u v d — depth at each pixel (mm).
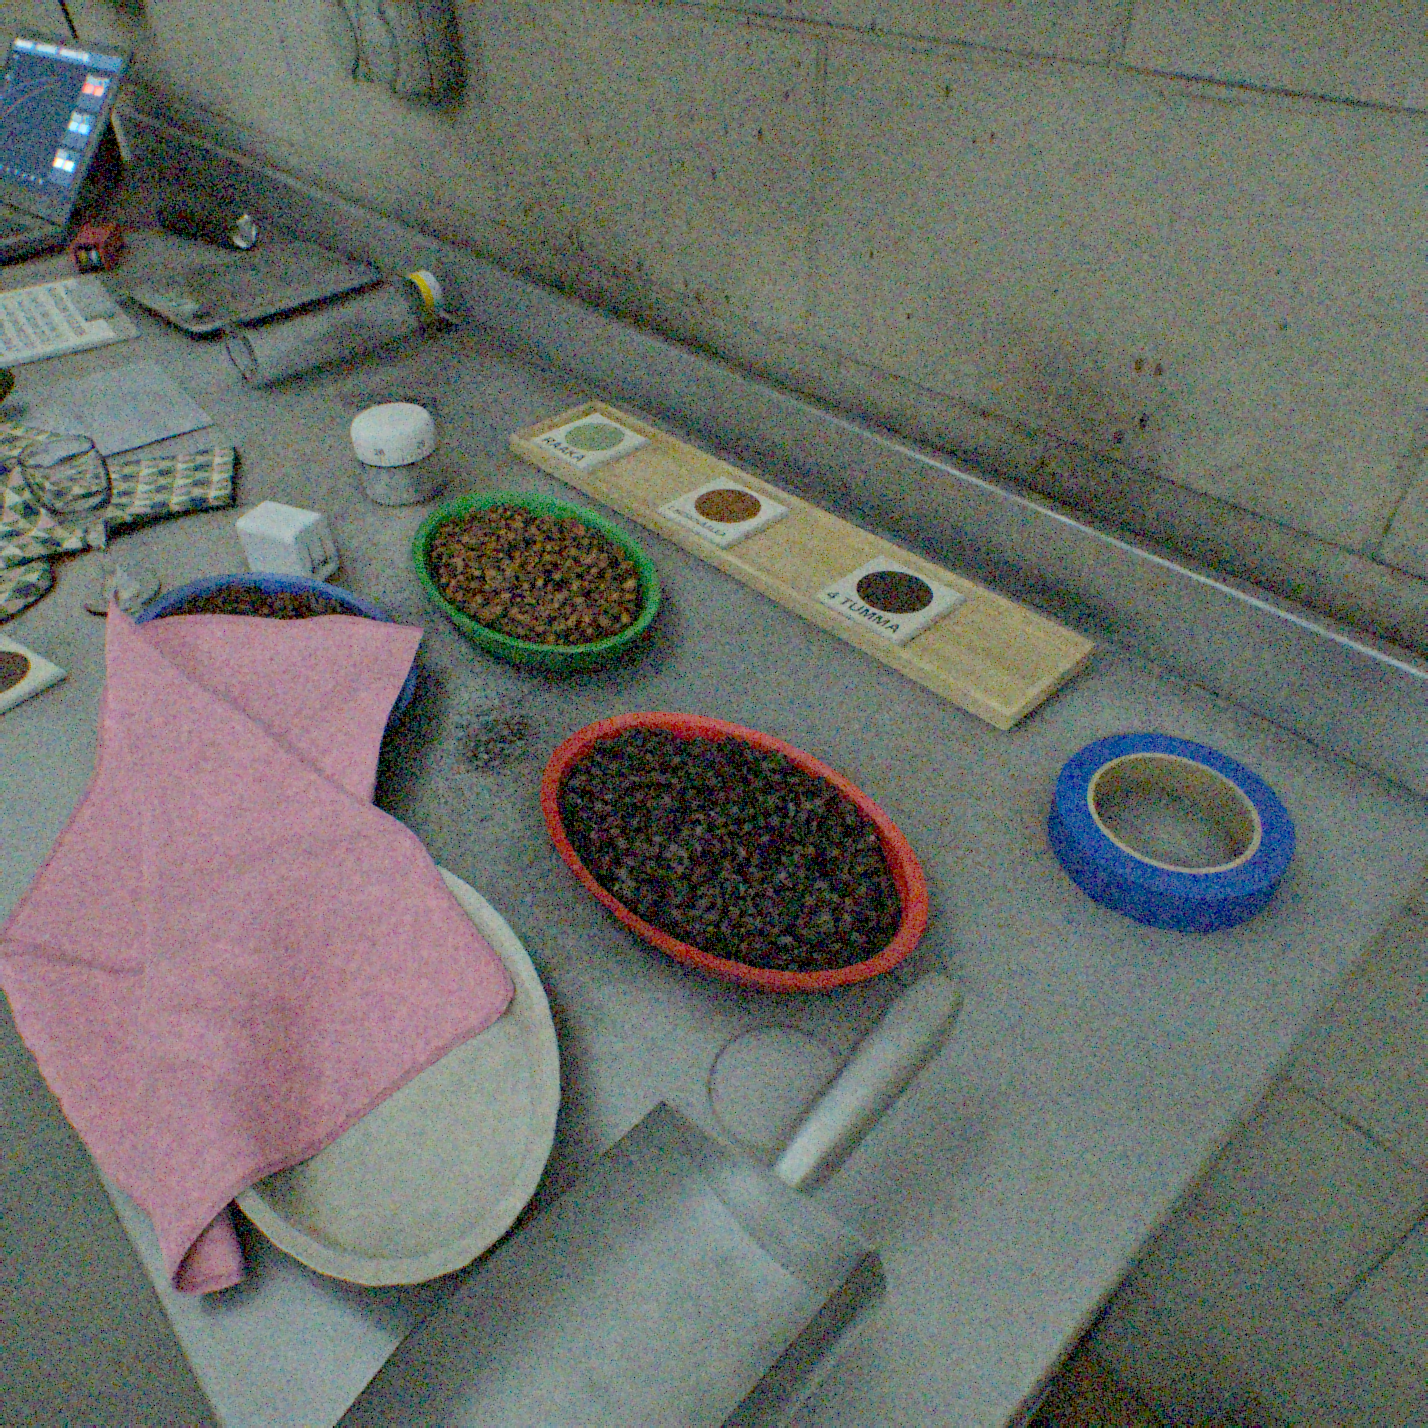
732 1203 396
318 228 1251
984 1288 386
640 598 688
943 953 496
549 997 482
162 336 1086
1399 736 558
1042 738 606
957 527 721
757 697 638
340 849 509
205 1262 384
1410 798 565
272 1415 360
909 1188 414
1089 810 529
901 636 664
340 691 591
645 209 848
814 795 528
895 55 624
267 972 462
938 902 519
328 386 986
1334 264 504
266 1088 426
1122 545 631
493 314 1045
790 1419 356
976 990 481
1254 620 590
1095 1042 460
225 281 1154
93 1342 1198
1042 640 668
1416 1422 826
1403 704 549
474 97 949
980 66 589
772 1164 369
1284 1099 774
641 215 855
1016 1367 366
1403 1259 759
